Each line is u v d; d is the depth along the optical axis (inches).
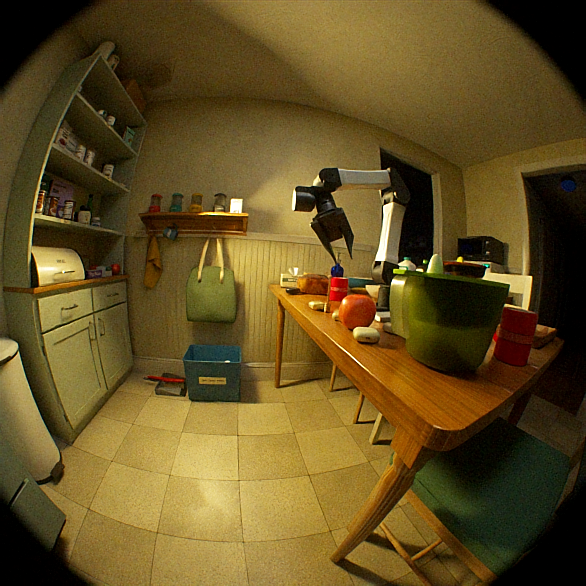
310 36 24.84
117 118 35.52
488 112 29.78
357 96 45.90
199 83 40.29
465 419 5.48
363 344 14.56
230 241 56.41
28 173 13.05
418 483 10.83
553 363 49.81
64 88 10.70
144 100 37.33
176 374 57.38
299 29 22.76
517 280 22.95
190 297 53.54
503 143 38.75
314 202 22.44
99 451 22.35
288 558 12.73
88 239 42.26
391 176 22.40
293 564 11.74
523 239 45.11
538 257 52.35
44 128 11.96
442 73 25.22
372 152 60.57
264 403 51.15
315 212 59.79
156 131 46.39
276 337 57.49
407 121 51.98
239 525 17.68
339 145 58.21
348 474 28.66
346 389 59.70
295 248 60.09
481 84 21.35
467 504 6.61
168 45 22.05
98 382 33.87
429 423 5.82
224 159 52.61
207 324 58.08
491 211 58.74
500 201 53.21
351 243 21.81
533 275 51.27
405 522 16.23
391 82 36.02
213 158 51.93
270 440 37.78
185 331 57.05
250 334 60.84
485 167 56.35
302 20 19.83
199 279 53.30
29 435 9.87
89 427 26.68
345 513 20.30
